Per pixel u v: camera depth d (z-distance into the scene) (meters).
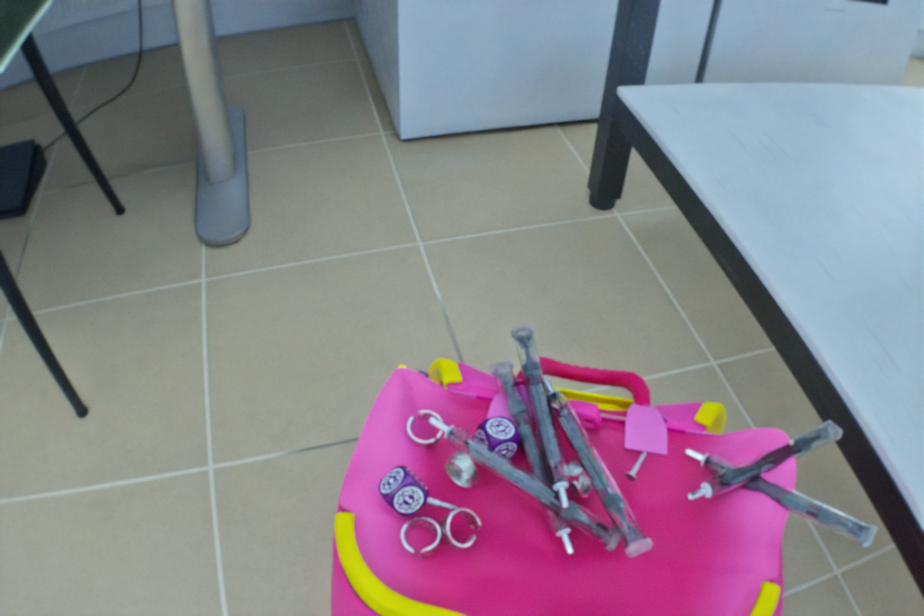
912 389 0.627
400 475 0.373
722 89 1.018
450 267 1.051
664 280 1.060
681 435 0.436
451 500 0.406
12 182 1.086
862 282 0.731
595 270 1.066
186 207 1.121
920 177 0.904
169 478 0.776
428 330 0.962
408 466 0.406
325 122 1.317
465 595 0.357
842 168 0.893
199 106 1.031
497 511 0.406
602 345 0.962
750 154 0.893
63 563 0.684
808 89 1.055
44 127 1.301
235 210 1.091
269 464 0.802
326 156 1.236
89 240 1.055
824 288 0.719
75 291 0.974
